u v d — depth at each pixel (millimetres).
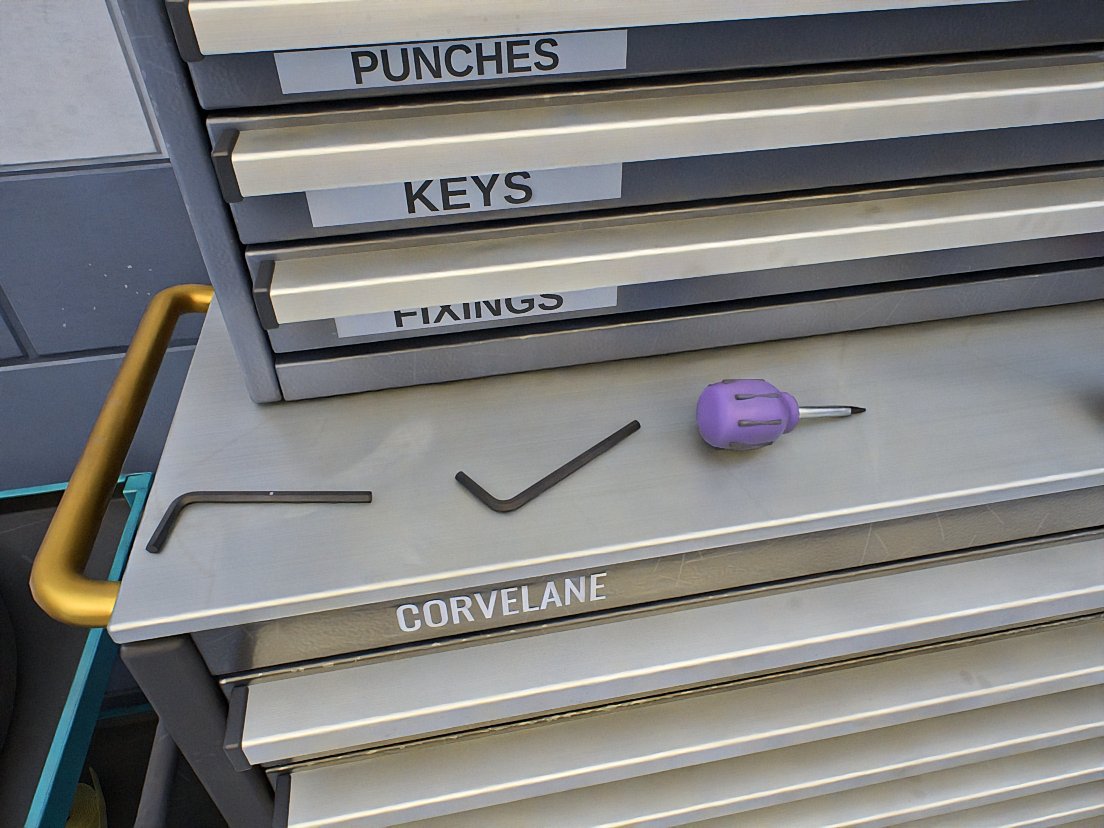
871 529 374
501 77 334
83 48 645
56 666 725
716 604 385
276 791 400
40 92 659
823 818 528
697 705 435
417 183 356
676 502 359
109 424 495
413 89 331
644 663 360
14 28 628
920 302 460
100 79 661
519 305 407
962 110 352
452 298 363
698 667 362
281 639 343
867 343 461
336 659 359
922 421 402
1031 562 403
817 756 486
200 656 342
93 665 691
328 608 327
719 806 465
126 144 697
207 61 310
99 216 732
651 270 374
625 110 339
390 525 352
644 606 379
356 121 334
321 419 414
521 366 434
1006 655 456
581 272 367
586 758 412
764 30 343
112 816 1053
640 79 356
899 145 390
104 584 402
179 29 274
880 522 372
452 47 323
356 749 406
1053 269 468
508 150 324
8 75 647
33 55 641
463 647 368
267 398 416
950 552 401
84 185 712
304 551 340
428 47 321
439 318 402
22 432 860
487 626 365
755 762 484
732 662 365
